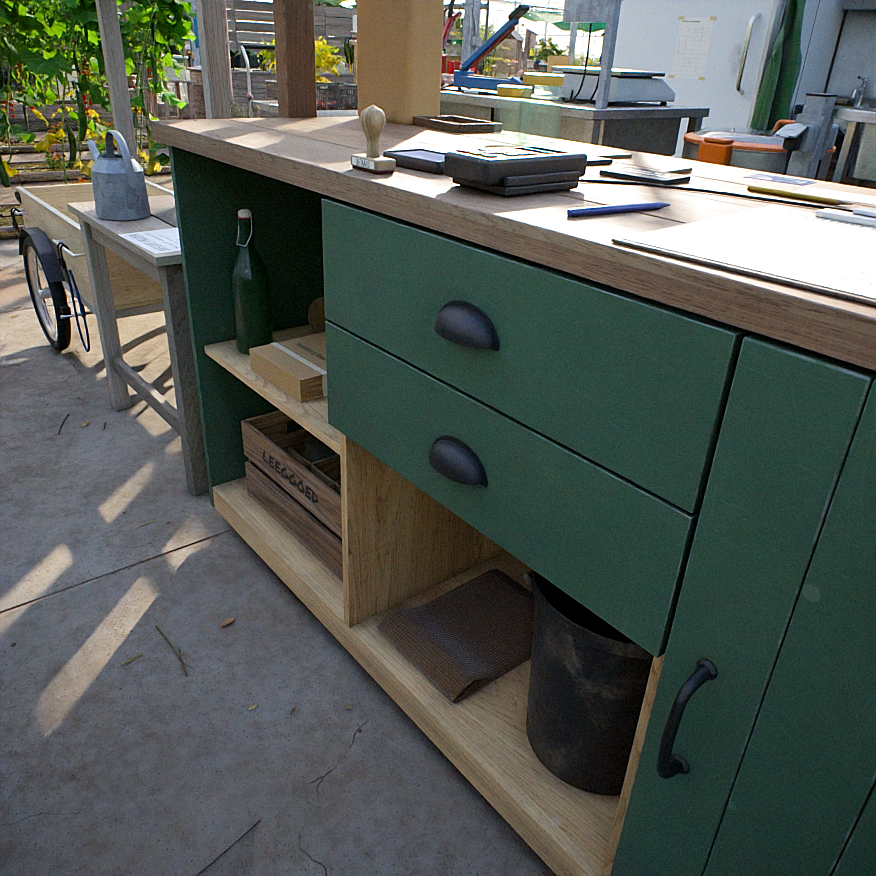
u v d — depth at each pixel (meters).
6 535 1.707
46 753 1.199
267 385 1.409
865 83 4.032
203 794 1.147
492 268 0.759
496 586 1.444
